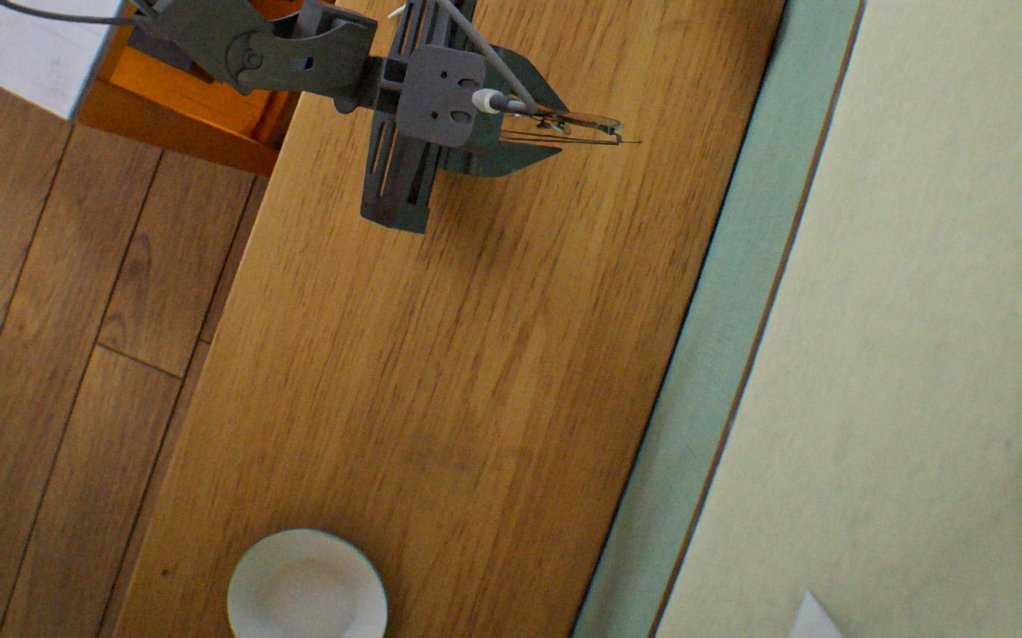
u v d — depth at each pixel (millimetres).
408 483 819
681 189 850
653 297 836
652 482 708
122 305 1538
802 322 475
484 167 716
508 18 877
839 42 608
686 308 837
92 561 1476
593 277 841
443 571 806
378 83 668
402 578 806
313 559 803
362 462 823
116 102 937
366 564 787
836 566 315
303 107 871
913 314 335
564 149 858
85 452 1504
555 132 861
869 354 365
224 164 1292
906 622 250
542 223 849
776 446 440
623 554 711
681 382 745
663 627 512
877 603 273
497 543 808
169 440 1504
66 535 1483
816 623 296
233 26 639
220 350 841
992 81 336
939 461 272
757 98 866
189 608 806
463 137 611
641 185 851
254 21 645
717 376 623
